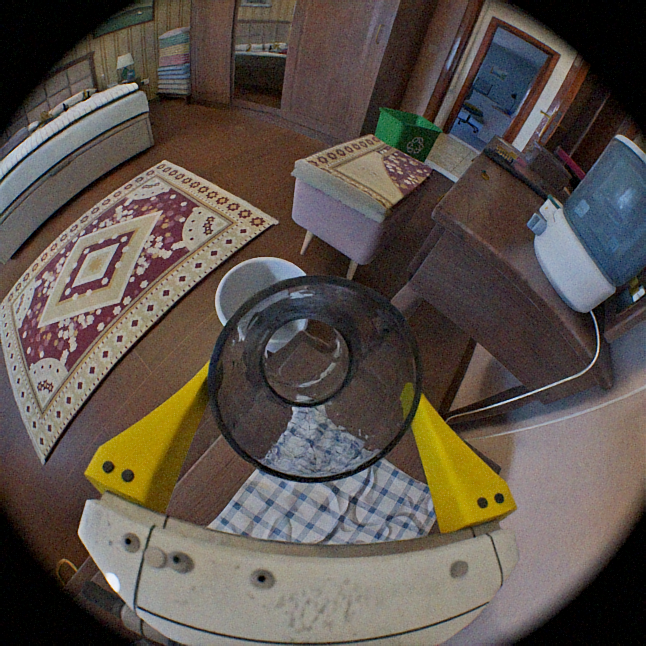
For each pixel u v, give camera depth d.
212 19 1.030
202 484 0.298
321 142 1.810
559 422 0.345
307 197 0.844
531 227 0.306
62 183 0.971
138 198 1.240
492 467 0.377
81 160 1.002
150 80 1.903
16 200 0.666
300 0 0.756
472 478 0.069
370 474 0.343
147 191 1.277
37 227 0.957
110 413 0.733
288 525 0.291
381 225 0.760
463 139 2.850
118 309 0.918
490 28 1.035
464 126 3.458
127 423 0.737
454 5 0.591
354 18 0.799
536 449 0.363
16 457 0.458
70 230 1.055
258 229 1.224
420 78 1.344
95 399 0.737
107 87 1.364
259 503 0.300
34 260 0.919
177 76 1.795
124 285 0.973
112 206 1.187
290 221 1.294
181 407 0.083
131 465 0.055
